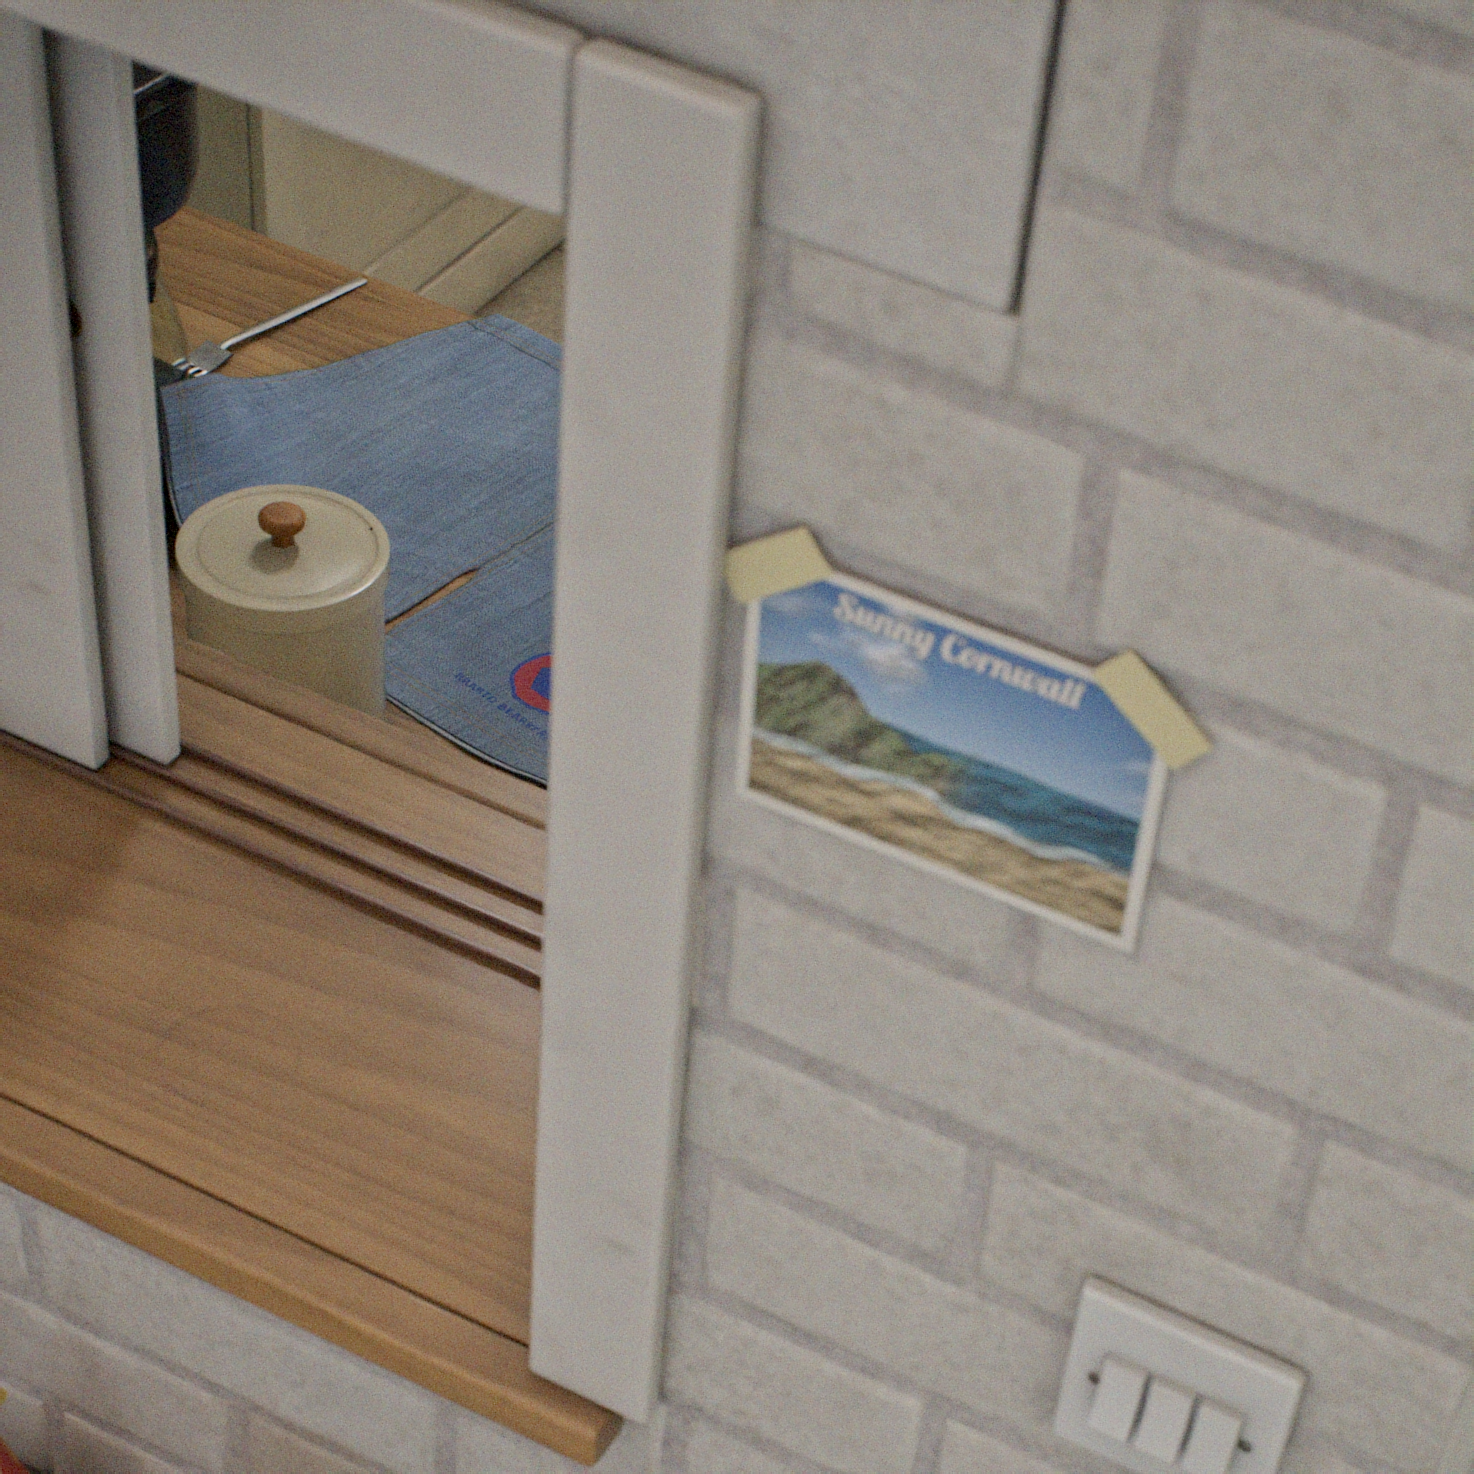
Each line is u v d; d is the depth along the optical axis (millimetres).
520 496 2077
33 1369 1548
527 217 3878
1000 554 967
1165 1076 1072
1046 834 1025
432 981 1485
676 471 986
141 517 1465
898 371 946
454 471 2090
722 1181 1217
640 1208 1223
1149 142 861
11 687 1549
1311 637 932
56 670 1525
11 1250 1488
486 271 3837
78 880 1508
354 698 1803
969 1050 1106
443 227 3712
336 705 1619
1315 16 816
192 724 1596
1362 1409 1126
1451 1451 1186
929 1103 1133
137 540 1475
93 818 1539
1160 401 906
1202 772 983
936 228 907
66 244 1379
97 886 1506
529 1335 1341
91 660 1517
